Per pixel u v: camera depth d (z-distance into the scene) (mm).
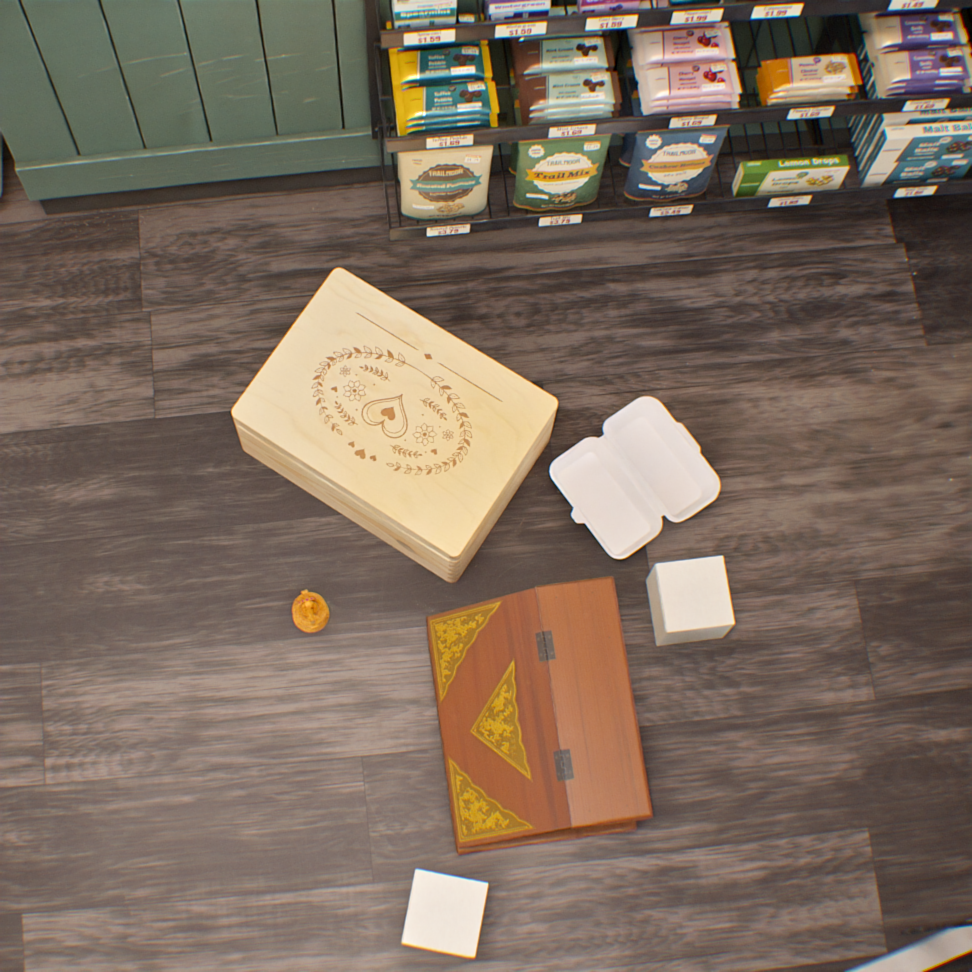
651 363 2415
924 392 2396
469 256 2475
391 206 2505
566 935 2149
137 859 2189
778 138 2499
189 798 2215
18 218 2507
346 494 2233
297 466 2261
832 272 2461
